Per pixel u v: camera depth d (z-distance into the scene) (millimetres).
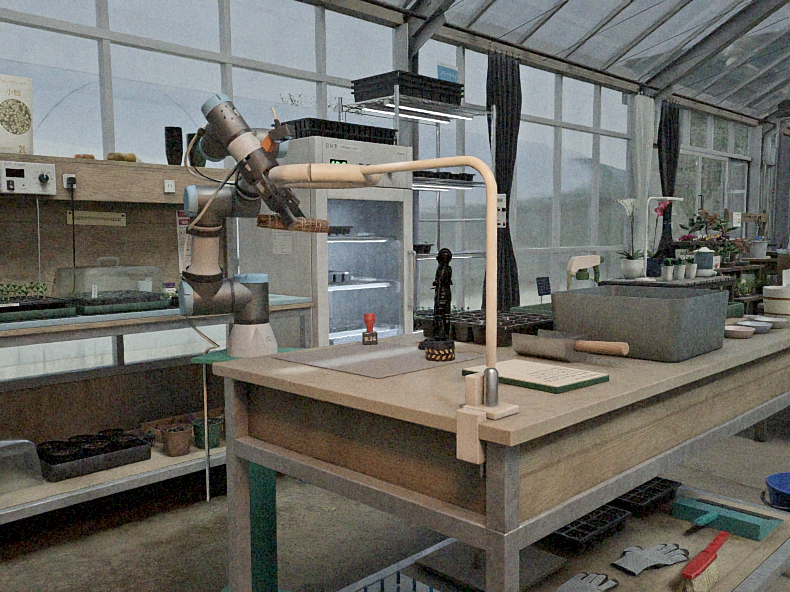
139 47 3218
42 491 2397
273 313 2897
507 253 4816
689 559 1913
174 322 2590
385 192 3329
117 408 3203
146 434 3014
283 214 1424
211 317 2696
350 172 1183
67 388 3045
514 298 4883
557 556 1876
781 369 1842
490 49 4865
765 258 7074
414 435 1160
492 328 1034
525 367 1344
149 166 2920
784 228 8984
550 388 1185
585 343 1446
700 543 2011
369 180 1217
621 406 1180
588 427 1163
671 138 6454
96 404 3136
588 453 1167
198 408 3490
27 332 2230
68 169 2697
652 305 1458
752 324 1929
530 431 993
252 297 1801
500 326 1653
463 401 1129
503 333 1660
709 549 1817
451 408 1084
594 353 1561
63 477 2498
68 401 3051
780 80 7792
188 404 3451
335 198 3116
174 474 2626
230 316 2754
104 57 3083
